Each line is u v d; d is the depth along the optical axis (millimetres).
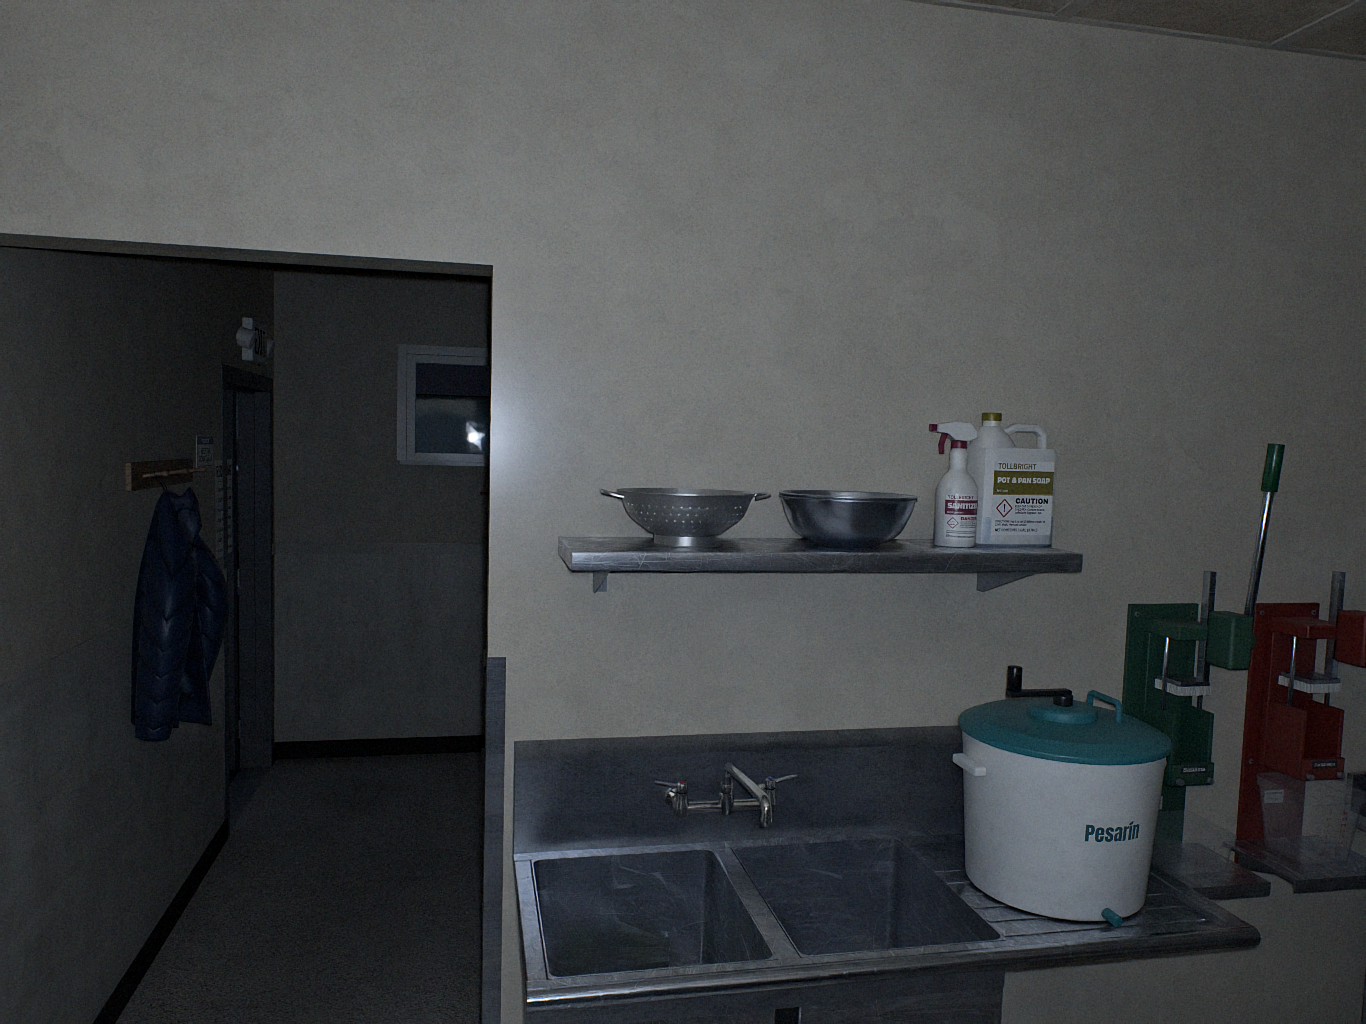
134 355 3153
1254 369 2515
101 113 1924
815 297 2256
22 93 1893
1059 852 1944
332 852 4325
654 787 2223
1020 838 1981
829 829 2321
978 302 2341
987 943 1830
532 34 2080
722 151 2184
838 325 2273
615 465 2191
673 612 2246
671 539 2004
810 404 2274
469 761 5602
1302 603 2589
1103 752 1914
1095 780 1913
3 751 2295
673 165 2164
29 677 2411
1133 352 2438
